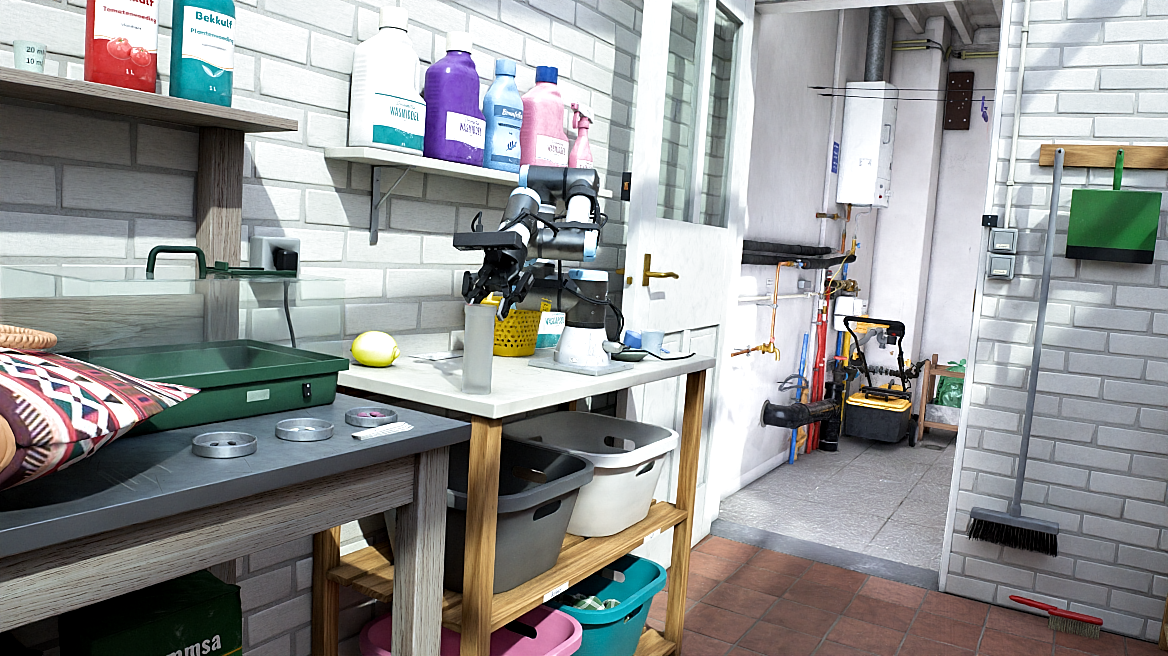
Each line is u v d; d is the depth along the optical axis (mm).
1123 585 2501
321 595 1645
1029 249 2603
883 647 2366
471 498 1415
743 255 3449
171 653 1155
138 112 1185
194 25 1195
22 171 1116
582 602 2135
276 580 1587
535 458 1877
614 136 2496
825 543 3231
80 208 1193
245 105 1412
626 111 2543
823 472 4323
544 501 1619
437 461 1135
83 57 1167
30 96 1065
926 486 4166
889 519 3585
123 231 1254
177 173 1321
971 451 2731
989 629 2521
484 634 1444
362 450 982
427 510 1129
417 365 1697
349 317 1675
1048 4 2527
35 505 705
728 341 3329
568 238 1637
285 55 1467
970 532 2664
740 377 3739
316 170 1561
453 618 1473
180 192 1328
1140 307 2443
